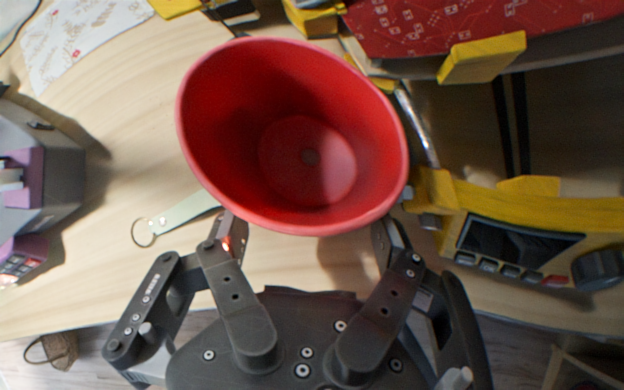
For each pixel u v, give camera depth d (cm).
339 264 14.3
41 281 36.0
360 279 13.8
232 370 7.1
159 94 13.4
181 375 7.8
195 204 17.0
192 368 7.7
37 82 15.9
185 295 11.7
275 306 7.3
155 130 15.9
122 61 11.7
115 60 11.7
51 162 17.6
